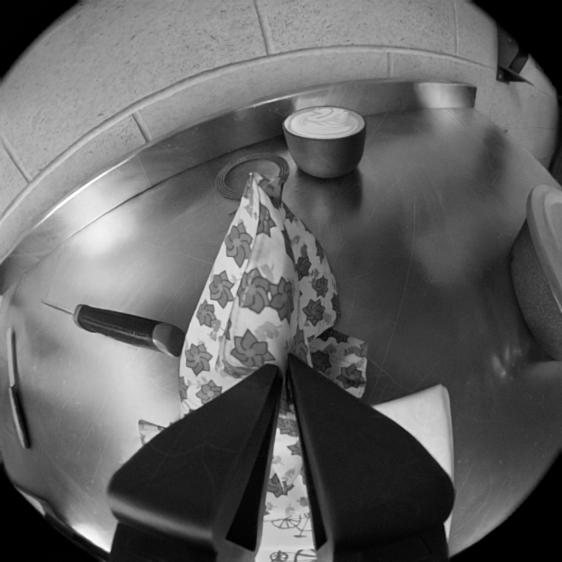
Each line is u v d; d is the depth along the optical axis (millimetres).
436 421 116
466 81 318
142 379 182
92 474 134
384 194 238
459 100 322
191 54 220
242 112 280
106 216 313
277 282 91
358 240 215
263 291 89
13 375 194
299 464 107
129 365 190
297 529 98
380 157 270
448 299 172
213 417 51
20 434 140
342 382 152
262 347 86
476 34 196
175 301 215
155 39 182
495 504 66
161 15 154
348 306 186
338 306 183
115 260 259
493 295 162
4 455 120
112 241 278
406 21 210
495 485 79
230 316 92
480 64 270
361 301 187
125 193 307
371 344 169
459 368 144
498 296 161
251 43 231
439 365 149
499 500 66
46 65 120
